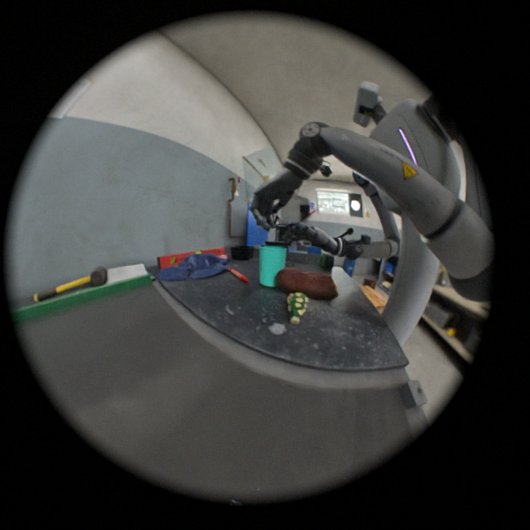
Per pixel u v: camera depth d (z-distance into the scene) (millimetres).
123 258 274
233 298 222
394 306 116
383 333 61
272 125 957
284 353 95
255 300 217
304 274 211
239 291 254
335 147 73
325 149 94
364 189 254
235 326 143
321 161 126
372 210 1781
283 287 227
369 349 54
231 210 871
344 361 59
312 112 490
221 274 365
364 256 252
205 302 198
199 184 563
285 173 154
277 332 130
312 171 137
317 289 187
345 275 340
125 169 176
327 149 92
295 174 150
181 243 543
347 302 173
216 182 675
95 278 112
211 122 424
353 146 51
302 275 211
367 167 56
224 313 171
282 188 188
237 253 579
